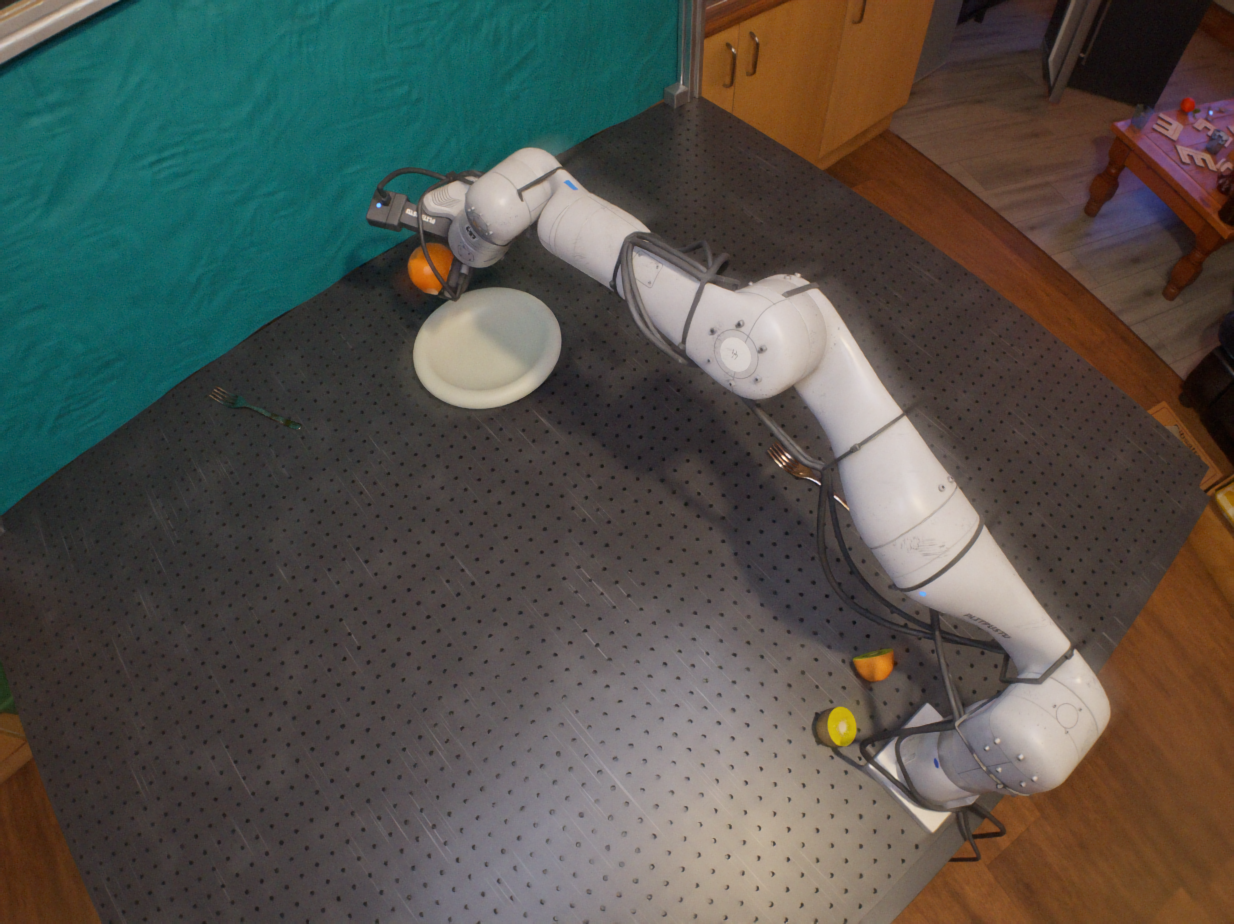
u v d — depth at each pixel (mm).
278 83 943
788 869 788
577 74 1303
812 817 816
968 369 1125
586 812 832
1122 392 1094
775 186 1351
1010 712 552
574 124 1391
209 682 920
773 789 835
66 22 658
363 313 1230
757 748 861
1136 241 2466
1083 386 1102
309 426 1119
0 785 1629
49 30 651
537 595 970
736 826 816
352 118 1067
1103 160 2714
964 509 557
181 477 1083
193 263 1047
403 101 1106
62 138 776
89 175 836
